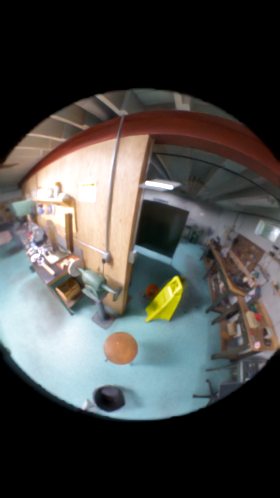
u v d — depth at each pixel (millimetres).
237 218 2493
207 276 2504
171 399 459
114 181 588
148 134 357
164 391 567
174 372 797
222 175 1166
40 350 617
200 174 1582
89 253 1064
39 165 909
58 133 394
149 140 393
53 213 1012
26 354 453
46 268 855
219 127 207
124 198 621
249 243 1695
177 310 1738
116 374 725
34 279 1501
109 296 1325
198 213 4585
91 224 855
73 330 1070
